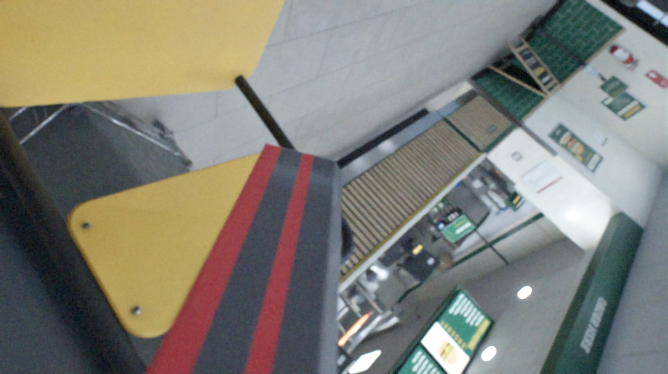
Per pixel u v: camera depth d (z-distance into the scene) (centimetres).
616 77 454.3
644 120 476.1
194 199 45.1
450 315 471.5
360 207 296.3
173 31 47.4
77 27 38.7
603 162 453.0
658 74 445.3
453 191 628.7
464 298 492.9
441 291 840.1
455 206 625.2
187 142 145.5
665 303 284.2
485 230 663.3
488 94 456.5
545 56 520.7
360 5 156.7
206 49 53.7
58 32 37.7
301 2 128.6
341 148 305.3
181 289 37.9
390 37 203.4
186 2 45.7
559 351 281.2
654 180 467.3
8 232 73.2
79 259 33.1
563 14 483.0
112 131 80.0
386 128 362.1
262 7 54.6
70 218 34.6
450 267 778.8
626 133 496.5
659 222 389.5
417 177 336.7
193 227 43.1
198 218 44.2
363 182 314.7
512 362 376.4
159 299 35.8
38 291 68.5
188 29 48.9
